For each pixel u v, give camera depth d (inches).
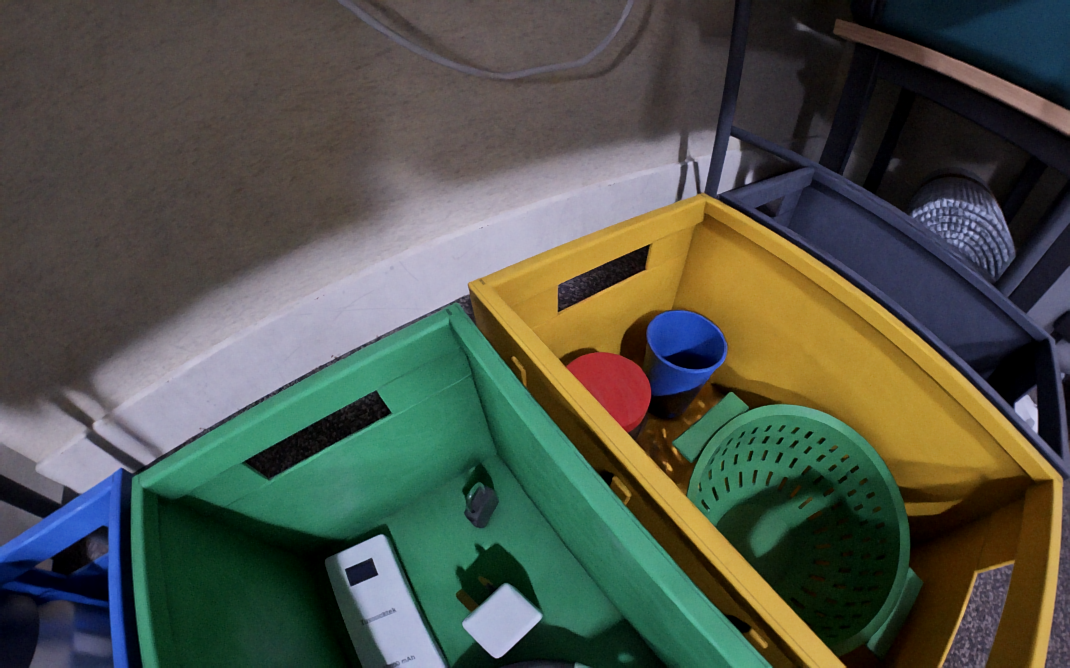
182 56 6.27
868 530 8.74
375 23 8.90
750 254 11.38
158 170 7.92
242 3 6.41
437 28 10.94
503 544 11.82
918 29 9.07
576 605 10.39
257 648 5.50
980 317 10.10
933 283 11.84
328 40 9.08
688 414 15.14
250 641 5.45
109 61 4.72
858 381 9.52
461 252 18.59
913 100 22.05
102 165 6.29
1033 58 5.44
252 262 12.56
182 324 11.66
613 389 10.96
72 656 3.06
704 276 13.68
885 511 8.28
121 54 4.86
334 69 9.95
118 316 9.27
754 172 30.92
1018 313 8.23
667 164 24.05
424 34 10.86
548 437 6.00
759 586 4.20
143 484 4.85
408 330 7.65
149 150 7.30
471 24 11.49
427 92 12.65
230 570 6.53
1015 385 8.56
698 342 14.17
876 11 9.96
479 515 11.24
